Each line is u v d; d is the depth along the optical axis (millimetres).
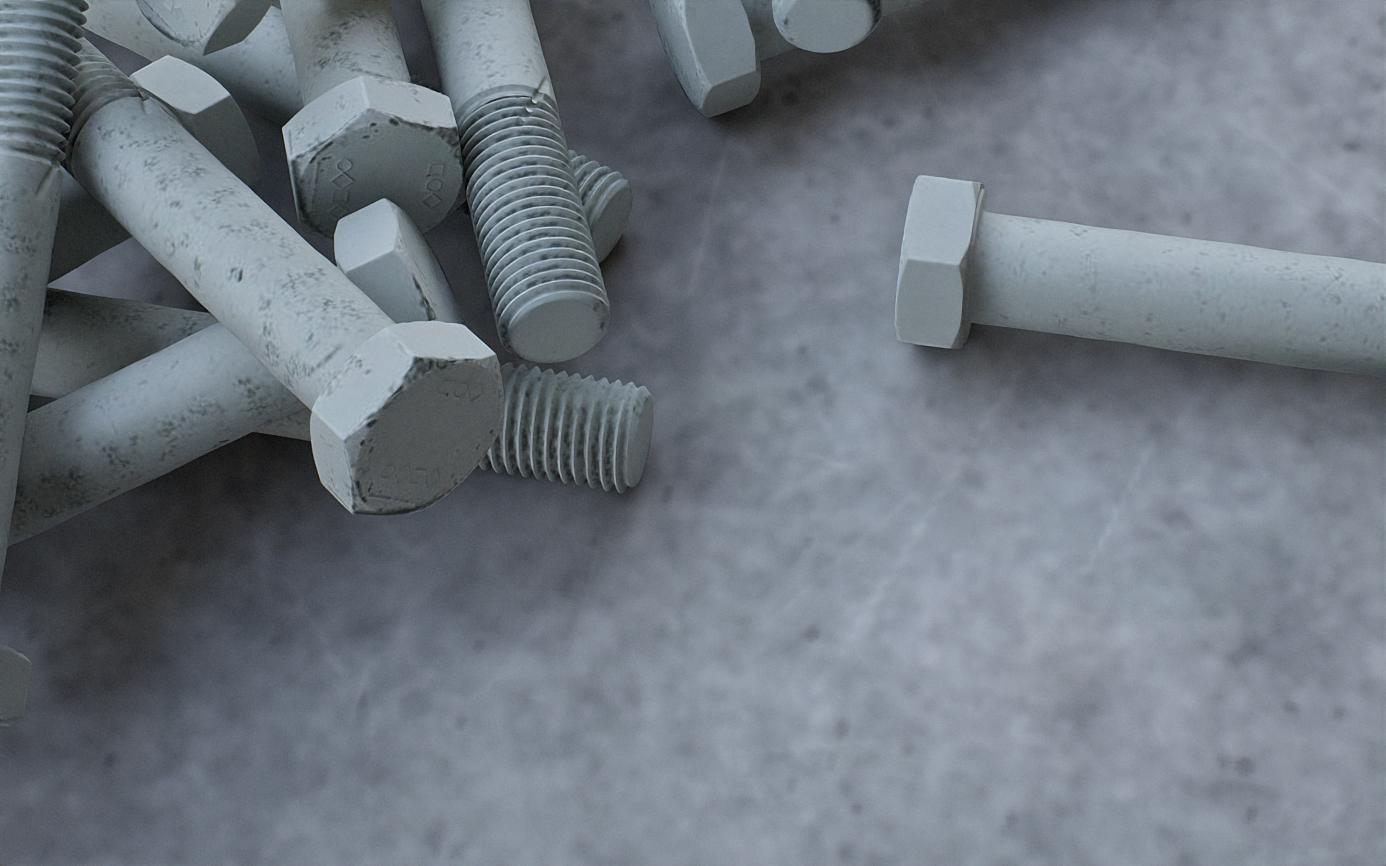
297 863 480
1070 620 489
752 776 480
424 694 493
